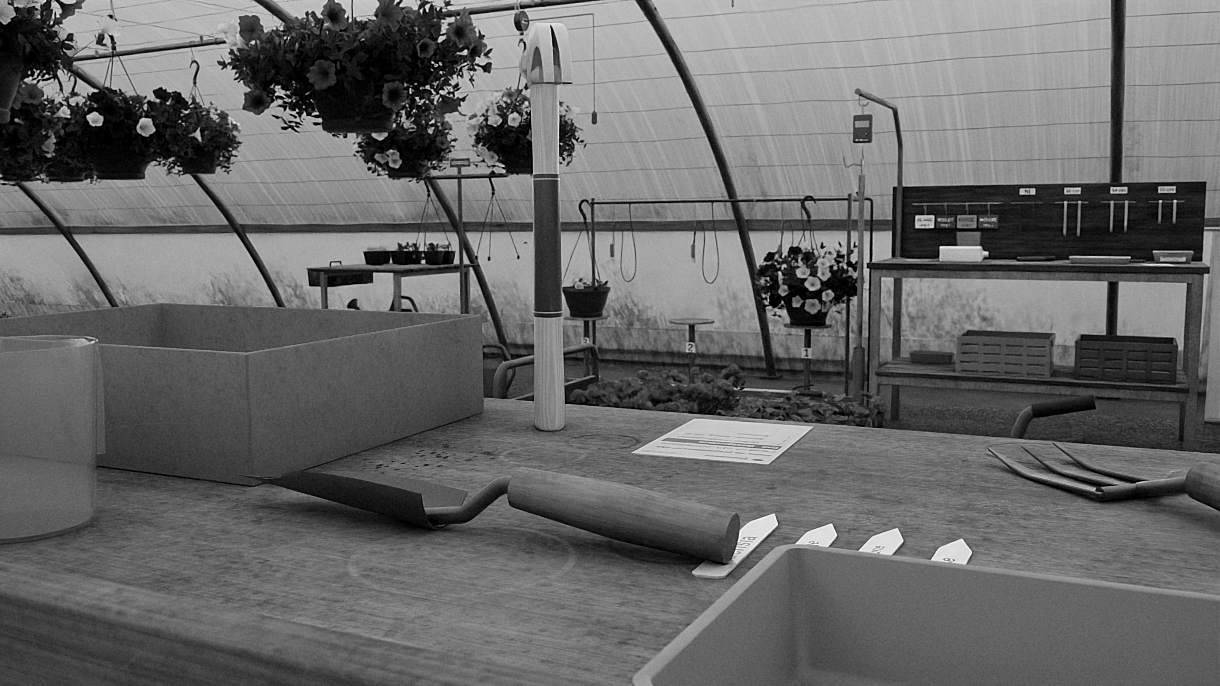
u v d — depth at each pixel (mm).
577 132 5181
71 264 9305
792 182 5911
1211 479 593
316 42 2511
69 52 2415
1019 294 5931
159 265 8828
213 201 7797
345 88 2621
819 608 403
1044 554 552
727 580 518
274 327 1066
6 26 2171
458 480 723
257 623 280
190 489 703
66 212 8737
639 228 6588
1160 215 4783
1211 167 4973
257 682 265
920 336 6359
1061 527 599
